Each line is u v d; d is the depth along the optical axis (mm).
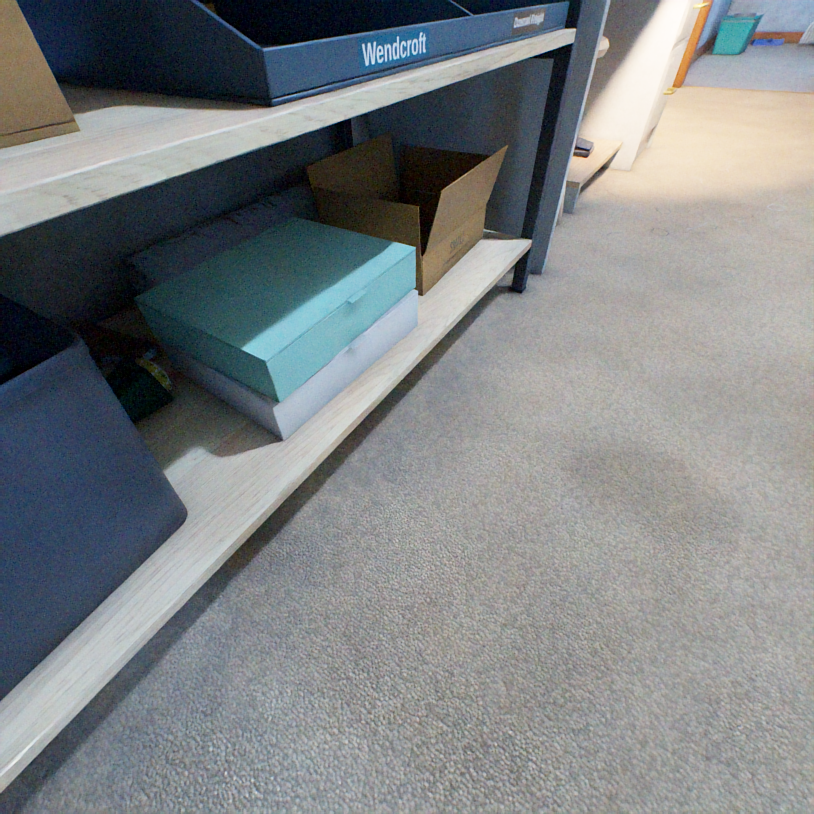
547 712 444
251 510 474
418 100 1006
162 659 494
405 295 662
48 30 410
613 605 516
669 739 424
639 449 684
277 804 402
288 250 641
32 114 257
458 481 654
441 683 466
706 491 624
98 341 702
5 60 240
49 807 407
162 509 425
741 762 410
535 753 421
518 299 1020
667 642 486
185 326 516
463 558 566
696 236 1223
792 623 494
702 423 718
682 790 397
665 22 1352
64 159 230
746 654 474
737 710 438
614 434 708
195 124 280
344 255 621
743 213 1324
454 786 406
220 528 460
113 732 447
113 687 476
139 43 350
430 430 731
